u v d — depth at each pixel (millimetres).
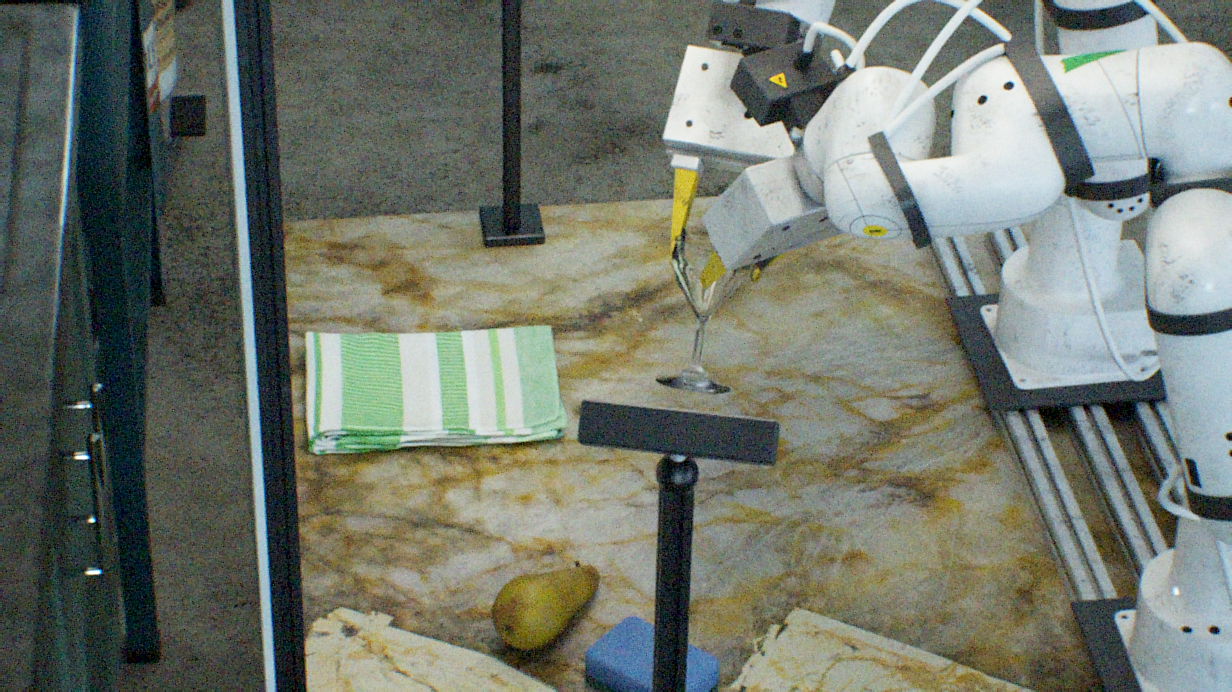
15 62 2901
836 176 2175
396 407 2756
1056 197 2155
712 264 2389
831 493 2683
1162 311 2119
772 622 2537
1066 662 2505
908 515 2660
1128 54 2153
